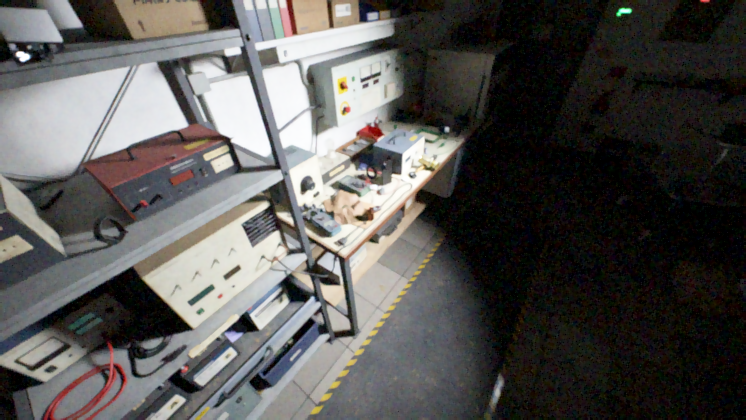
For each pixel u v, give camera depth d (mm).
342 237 1202
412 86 2366
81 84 810
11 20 377
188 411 1026
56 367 784
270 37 977
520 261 2163
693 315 1785
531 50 3140
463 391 1490
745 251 2179
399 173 1598
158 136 718
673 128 2782
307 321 1633
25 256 532
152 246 633
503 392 1484
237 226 872
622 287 1960
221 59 1087
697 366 1553
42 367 758
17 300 514
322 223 1246
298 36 1065
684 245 2245
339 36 1248
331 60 1485
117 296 884
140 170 650
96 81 832
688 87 2422
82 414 714
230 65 1122
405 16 1558
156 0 513
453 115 2297
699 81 2497
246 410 1311
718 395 1444
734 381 1491
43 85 753
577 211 2612
